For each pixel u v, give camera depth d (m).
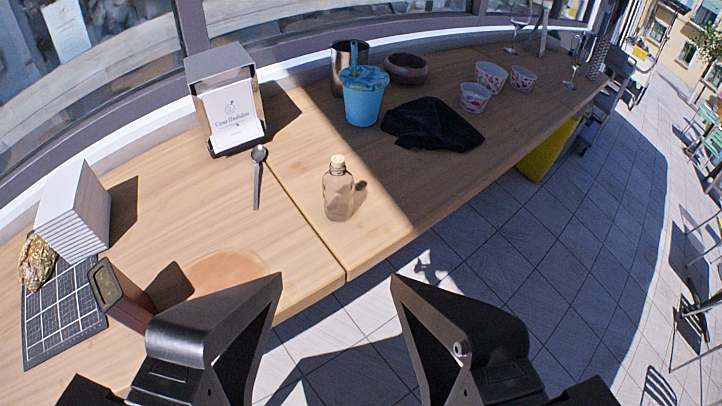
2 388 0.152
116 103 0.473
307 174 0.458
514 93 0.683
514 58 0.869
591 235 1.494
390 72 0.637
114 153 0.448
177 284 0.328
